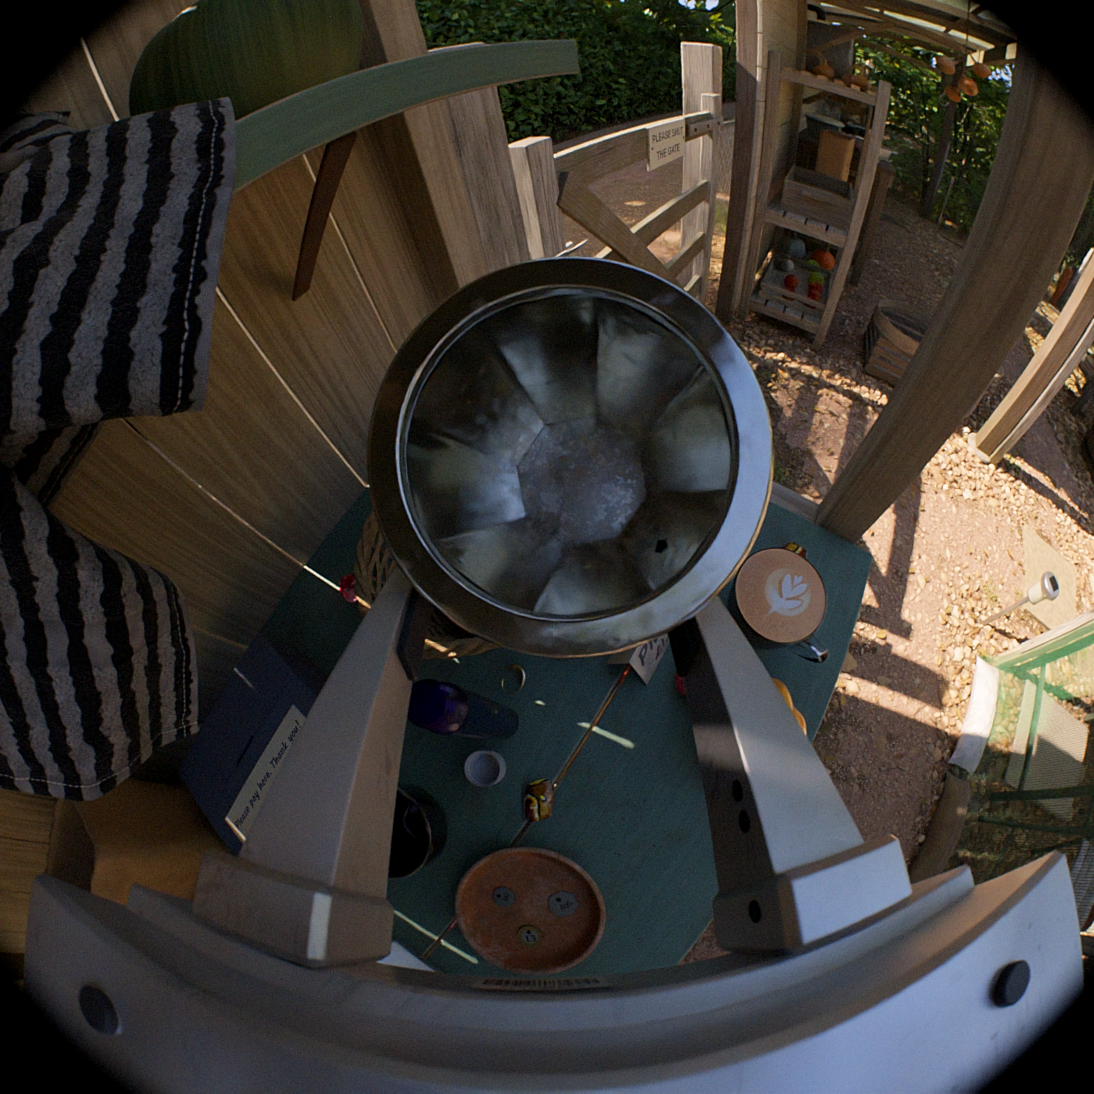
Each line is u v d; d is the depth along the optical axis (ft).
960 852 2.139
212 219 0.219
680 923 0.851
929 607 3.576
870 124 3.048
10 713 0.171
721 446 0.257
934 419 0.746
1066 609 2.969
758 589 1.019
